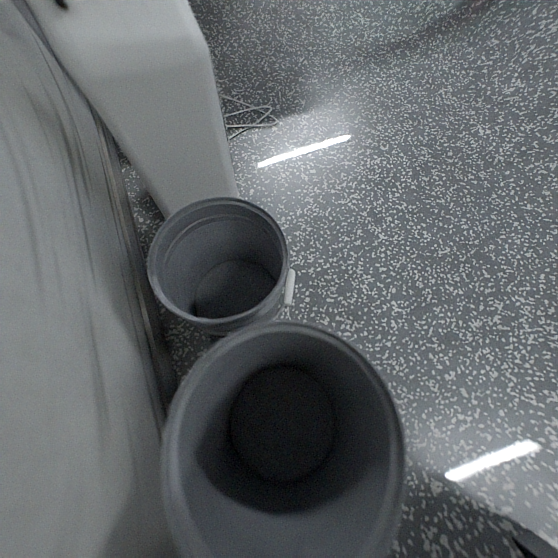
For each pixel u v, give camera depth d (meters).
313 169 0.974
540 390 0.729
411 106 1.091
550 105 1.072
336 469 0.556
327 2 1.305
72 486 0.322
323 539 0.397
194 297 0.797
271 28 1.250
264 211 0.604
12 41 0.679
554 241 0.882
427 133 1.042
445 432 0.689
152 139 0.575
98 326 0.474
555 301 0.813
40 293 0.368
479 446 0.681
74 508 0.321
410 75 1.153
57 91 0.741
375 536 0.343
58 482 0.309
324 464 0.636
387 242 0.875
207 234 0.704
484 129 1.049
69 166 0.600
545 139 1.023
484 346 0.764
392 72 1.159
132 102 0.503
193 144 0.622
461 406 0.710
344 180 0.959
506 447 0.683
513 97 1.096
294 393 0.713
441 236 0.885
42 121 0.585
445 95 1.112
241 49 1.201
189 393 0.396
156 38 0.465
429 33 1.230
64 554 0.310
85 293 0.472
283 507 0.516
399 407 0.708
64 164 0.582
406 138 1.031
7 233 0.363
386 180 0.961
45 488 0.298
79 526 0.324
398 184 0.955
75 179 0.602
